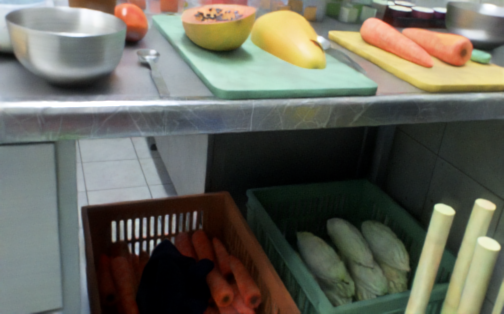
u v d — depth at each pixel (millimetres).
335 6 1235
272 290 1115
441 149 1458
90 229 1277
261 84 648
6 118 517
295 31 779
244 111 623
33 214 581
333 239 1378
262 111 634
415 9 1275
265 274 1149
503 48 1150
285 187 1476
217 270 1172
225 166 1517
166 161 2001
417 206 1567
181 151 1754
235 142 1497
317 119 674
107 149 2384
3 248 583
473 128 1346
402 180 1626
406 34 994
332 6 1238
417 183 1561
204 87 645
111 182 2122
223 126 620
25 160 553
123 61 694
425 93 751
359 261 1300
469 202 1374
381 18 1266
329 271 1198
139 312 1074
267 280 1140
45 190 575
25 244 592
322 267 1214
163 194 2088
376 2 1305
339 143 1663
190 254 1279
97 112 550
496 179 1288
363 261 1292
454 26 1093
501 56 1067
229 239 1389
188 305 1099
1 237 577
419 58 844
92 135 558
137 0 983
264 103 633
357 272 1354
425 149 1519
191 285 1144
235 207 1340
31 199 573
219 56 740
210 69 676
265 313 1158
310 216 1564
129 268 1154
